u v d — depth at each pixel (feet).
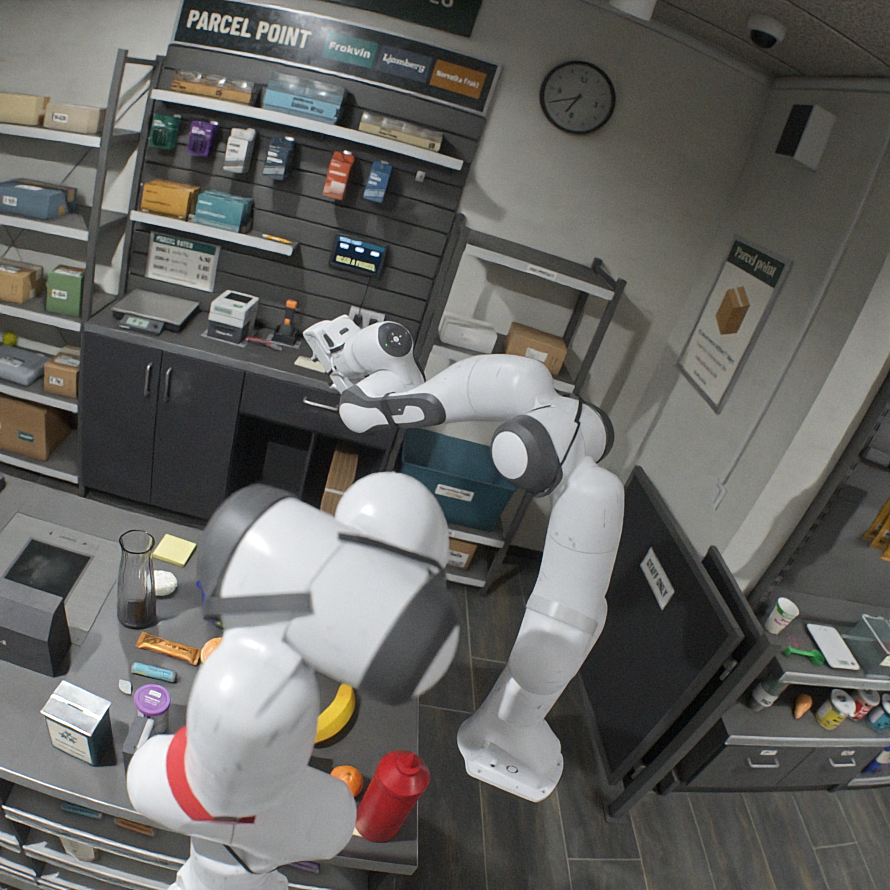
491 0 6.583
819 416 5.586
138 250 8.062
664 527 7.083
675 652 6.288
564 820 6.536
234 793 1.508
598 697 7.529
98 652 3.464
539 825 6.407
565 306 8.671
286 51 6.797
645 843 6.444
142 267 8.190
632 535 7.735
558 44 6.861
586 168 7.687
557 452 2.840
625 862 6.163
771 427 6.114
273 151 6.985
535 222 8.070
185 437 8.112
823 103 5.864
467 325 7.795
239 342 7.915
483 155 7.618
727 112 7.211
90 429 8.028
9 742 2.729
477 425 9.621
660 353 9.027
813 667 6.045
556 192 7.859
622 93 7.161
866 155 5.102
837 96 5.605
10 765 2.623
